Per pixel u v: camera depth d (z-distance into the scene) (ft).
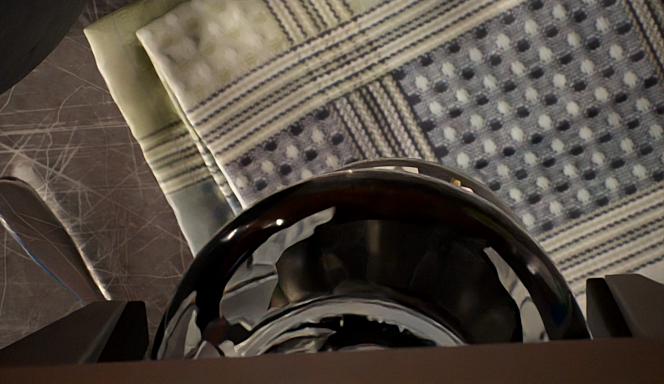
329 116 1.312
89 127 1.391
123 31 1.297
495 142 1.295
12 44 0.967
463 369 0.228
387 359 0.234
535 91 1.269
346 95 1.304
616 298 0.399
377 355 0.236
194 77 1.290
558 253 1.327
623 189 1.294
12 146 1.406
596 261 1.321
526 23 1.250
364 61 1.287
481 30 1.263
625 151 1.280
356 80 1.297
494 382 0.222
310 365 0.234
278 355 0.239
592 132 1.276
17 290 1.476
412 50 1.277
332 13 1.262
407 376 0.226
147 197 1.419
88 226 1.438
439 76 1.284
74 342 0.383
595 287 0.411
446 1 1.250
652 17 1.230
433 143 1.310
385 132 1.314
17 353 0.376
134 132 1.328
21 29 0.966
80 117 1.387
